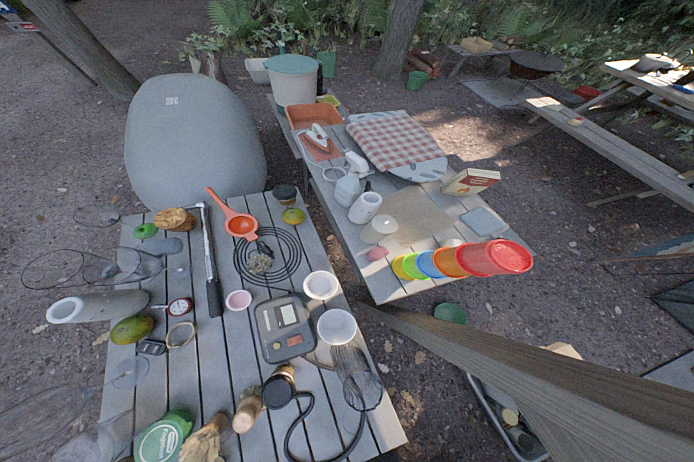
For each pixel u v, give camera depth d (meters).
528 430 0.889
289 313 0.482
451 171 0.837
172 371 0.468
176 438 0.384
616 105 1.807
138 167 0.873
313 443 0.419
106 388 0.447
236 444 0.413
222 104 1.132
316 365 0.473
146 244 0.598
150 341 0.485
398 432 0.434
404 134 0.830
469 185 0.687
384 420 0.443
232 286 0.573
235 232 0.620
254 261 0.555
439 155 0.768
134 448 0.403
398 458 0.759
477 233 0.683
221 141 0.968
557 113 1.604
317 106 1.301
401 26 2.094
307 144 0.874
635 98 1.759
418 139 0.815
